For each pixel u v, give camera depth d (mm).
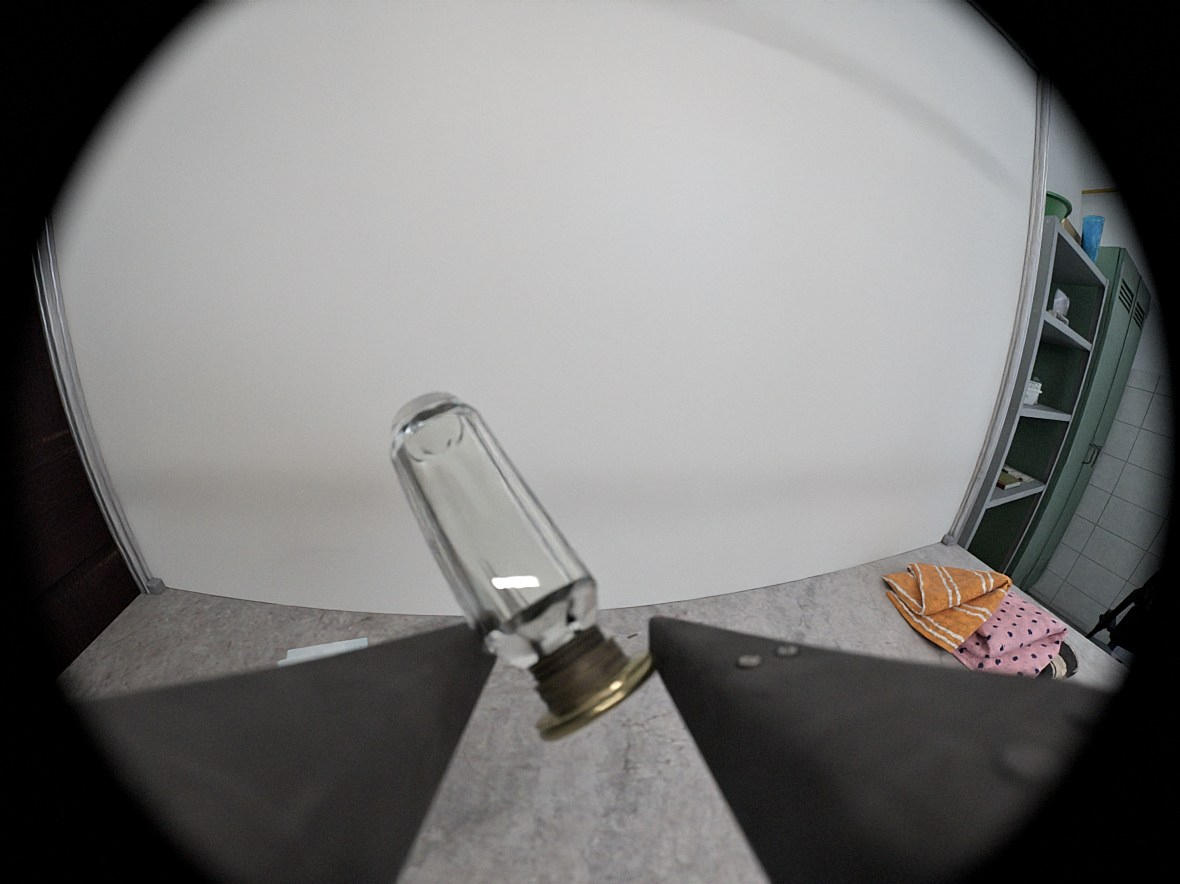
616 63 246
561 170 279
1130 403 964
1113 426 1056
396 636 377
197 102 178
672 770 261
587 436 369
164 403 268
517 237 294
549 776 253
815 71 263
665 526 424
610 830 210
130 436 267
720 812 220
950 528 581
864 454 449
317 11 175
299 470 327
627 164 285
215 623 318
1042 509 1037
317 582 375
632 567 437
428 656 57
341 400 313
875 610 436
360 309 290
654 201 300
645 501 407
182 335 253
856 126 291
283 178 231
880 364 403
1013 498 920
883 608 438
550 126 262
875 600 456
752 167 299
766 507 443
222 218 227
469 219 281
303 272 266
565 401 353
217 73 173
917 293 378
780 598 475
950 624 347
